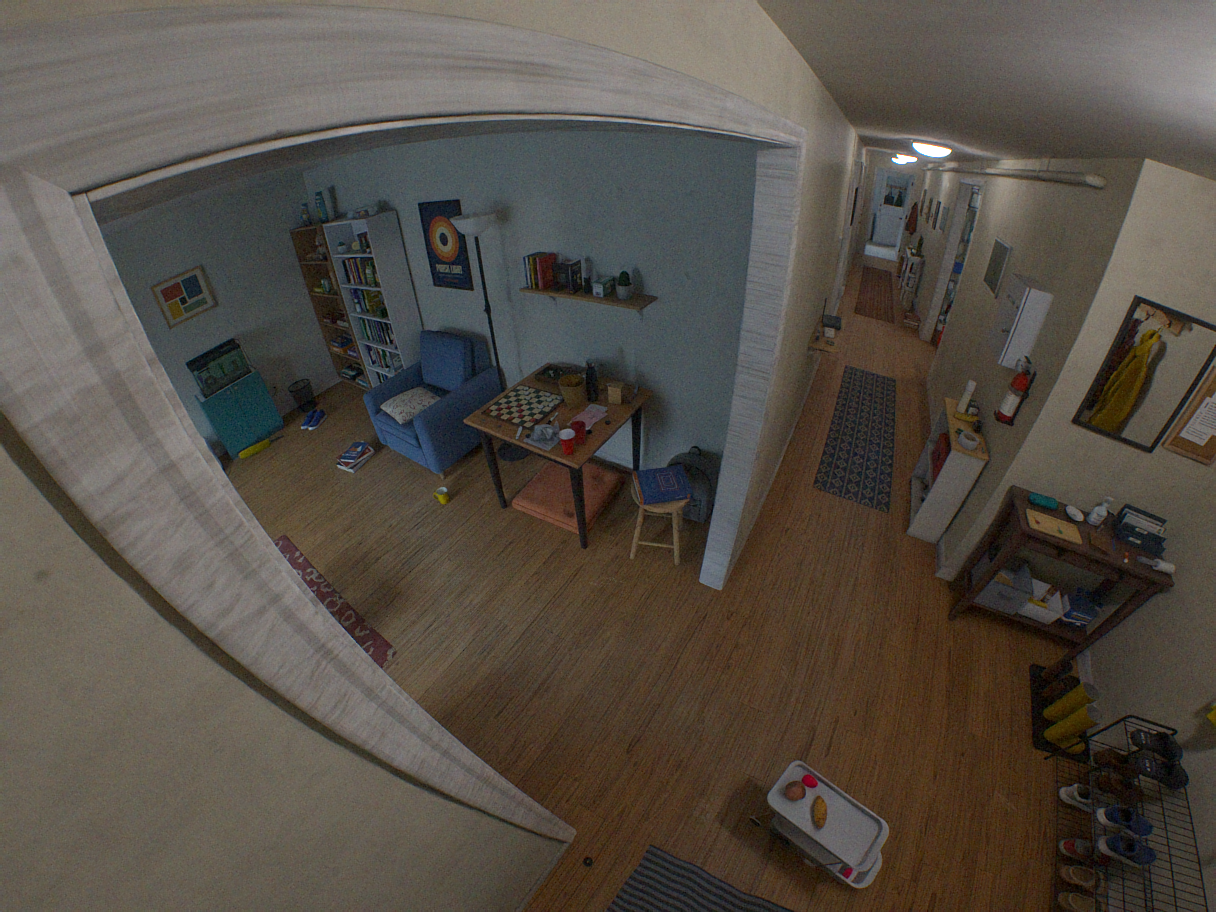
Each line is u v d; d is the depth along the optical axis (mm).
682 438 2669
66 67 59
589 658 2009
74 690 111
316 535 2694
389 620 2184
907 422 3400
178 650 160
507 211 2408
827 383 3963
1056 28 301
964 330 2911
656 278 2161
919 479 2728
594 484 2841
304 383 4186
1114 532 1293
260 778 212
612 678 1919
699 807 1415
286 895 238
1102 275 1018
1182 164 606
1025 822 1043
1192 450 984
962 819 1145
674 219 1921
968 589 1845
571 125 353
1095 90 439
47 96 59
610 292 2283
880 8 432
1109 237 968
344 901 310
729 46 473
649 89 340
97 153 81
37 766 92
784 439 2891
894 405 3615
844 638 1953
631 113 338
